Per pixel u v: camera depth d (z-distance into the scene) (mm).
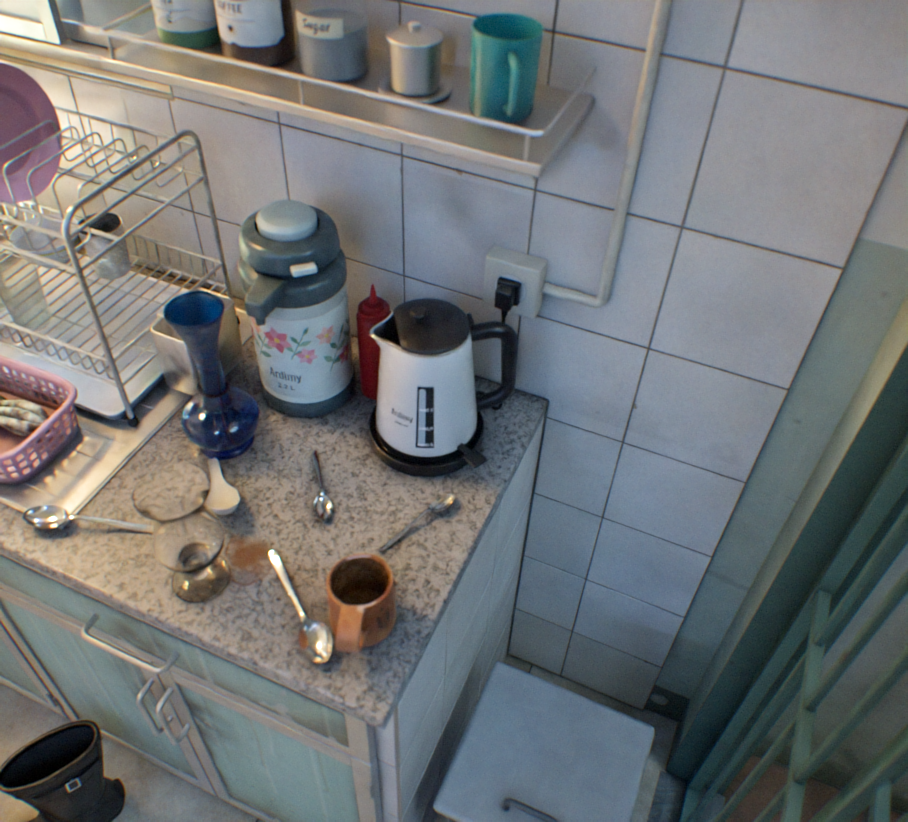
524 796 1269
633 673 1755
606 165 1010
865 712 819
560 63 950
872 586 1140
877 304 995
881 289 980
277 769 1311
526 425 1275
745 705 1415
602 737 1339
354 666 981
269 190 1266
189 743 1411
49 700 1646
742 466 1243
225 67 971
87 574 1055
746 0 827
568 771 1298
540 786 1281
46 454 1183
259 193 1278
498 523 1249
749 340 1092
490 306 1236
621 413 1271
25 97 1149
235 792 1526
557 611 1718
